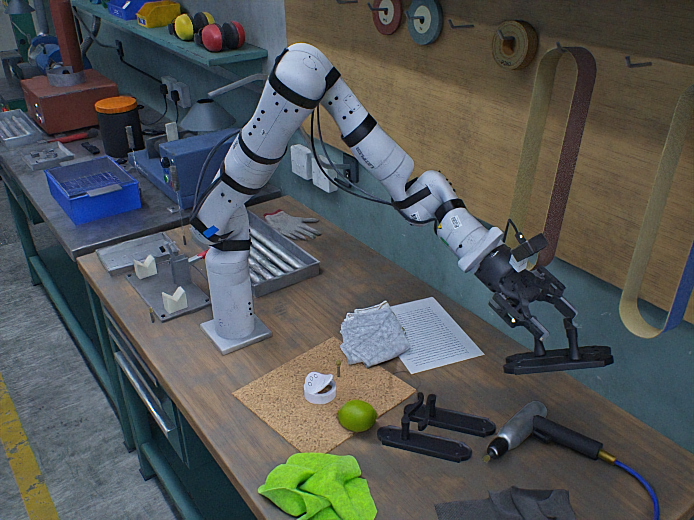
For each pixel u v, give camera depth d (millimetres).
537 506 1117
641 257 1103
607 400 1356
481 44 1330
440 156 1534
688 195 1068
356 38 1659
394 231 1814
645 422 1304
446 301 1679
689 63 1003
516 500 1135
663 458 1221
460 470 1207
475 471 1204
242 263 1460
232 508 1982
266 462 1233
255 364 1480
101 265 1872
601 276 1259
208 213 1354
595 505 1134
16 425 2532
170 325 1615
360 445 1265
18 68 3870
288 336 1567
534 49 1208
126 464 2352
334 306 1671
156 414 1751
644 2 1032
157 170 2335
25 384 2737
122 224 2091
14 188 2868
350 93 1151
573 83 1181
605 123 1153
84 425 2524
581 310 1352
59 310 2930
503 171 1385
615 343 1306
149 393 1823
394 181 1187
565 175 1194
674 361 1208
